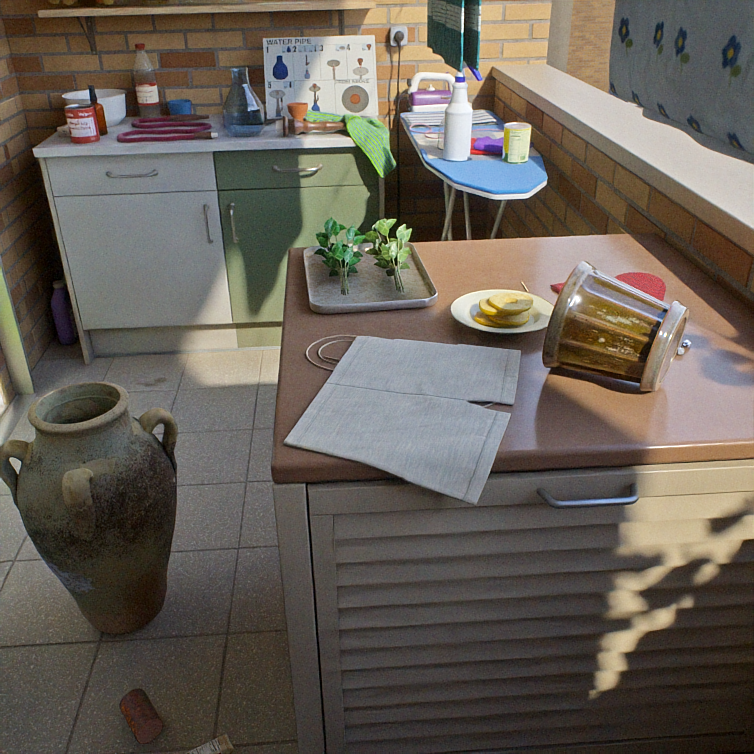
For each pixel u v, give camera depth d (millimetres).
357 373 1091
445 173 2168
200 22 2932
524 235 2766
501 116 3028
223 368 2996
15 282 2887
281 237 2841
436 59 3049
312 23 2957
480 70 3079
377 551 992
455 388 1045
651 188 1683
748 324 1217
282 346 1185
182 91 3047
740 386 1048
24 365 2780
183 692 1682
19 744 1579
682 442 934
